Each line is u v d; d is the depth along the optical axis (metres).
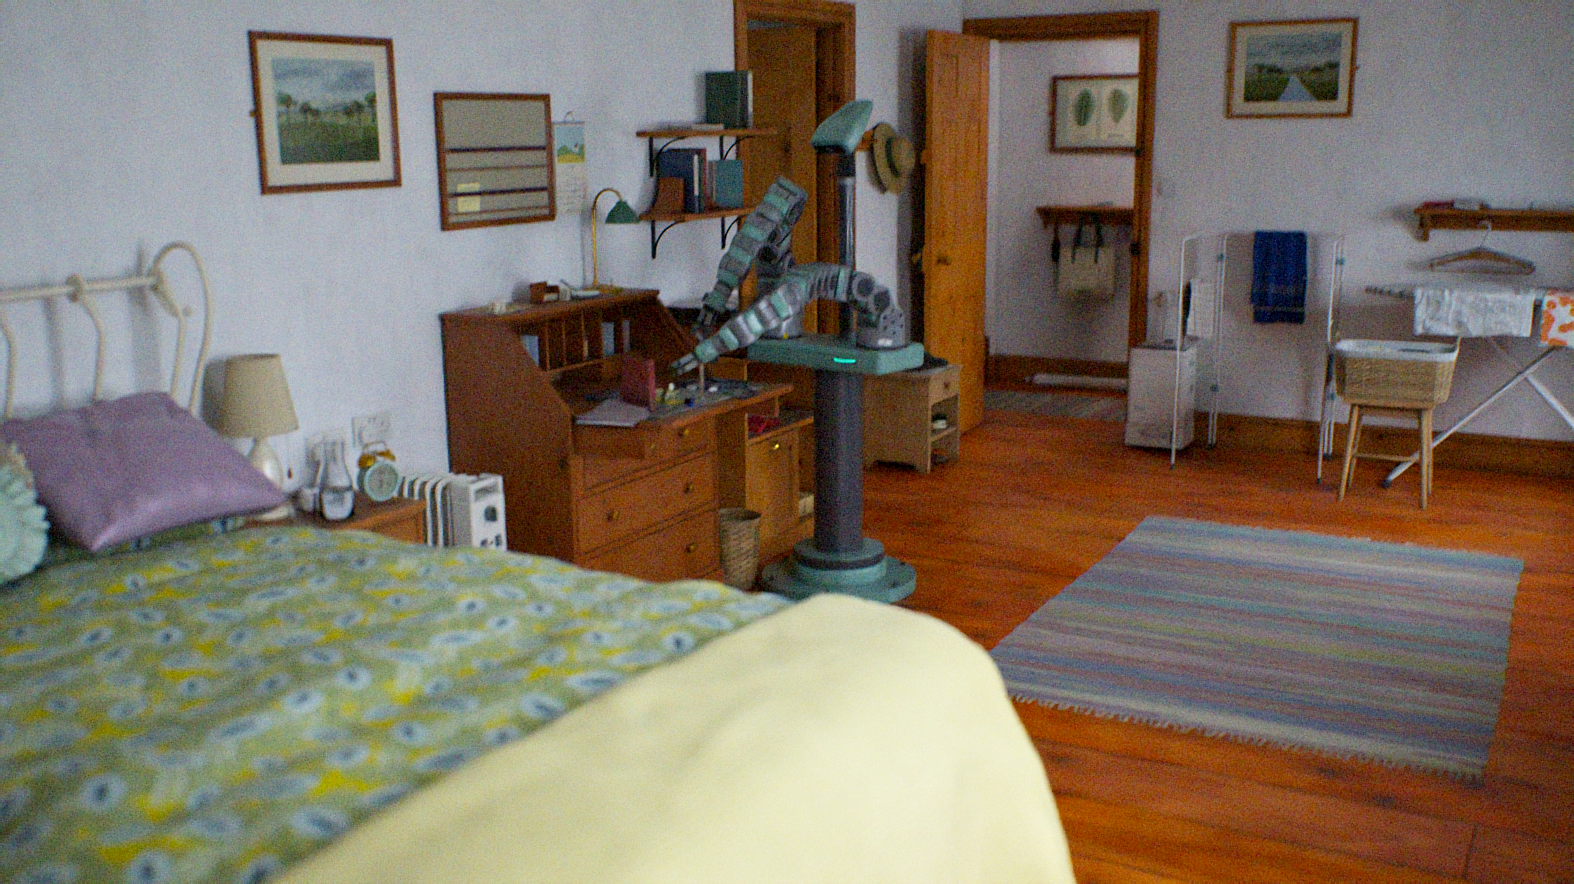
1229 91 7.099
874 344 4.839
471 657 2.408
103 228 3.505
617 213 4.897
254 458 3.764
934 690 2.382
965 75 7.395
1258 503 6.324
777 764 2.029
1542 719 4.029
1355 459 6.548
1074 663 4.471
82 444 3.131
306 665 2.336
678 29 5.475
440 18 4.406
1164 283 7.437
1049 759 3.813
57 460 3.059
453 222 4.516
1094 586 5.207
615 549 4.600
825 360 4.944
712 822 1.877
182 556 2.936
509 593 2.739
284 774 1.962
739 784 1.957
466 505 4.149
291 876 1.674
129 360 3.599
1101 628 4.774
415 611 2.605
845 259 5.047
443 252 4.509
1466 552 5.579
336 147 4.095
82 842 1.798
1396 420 7.023
